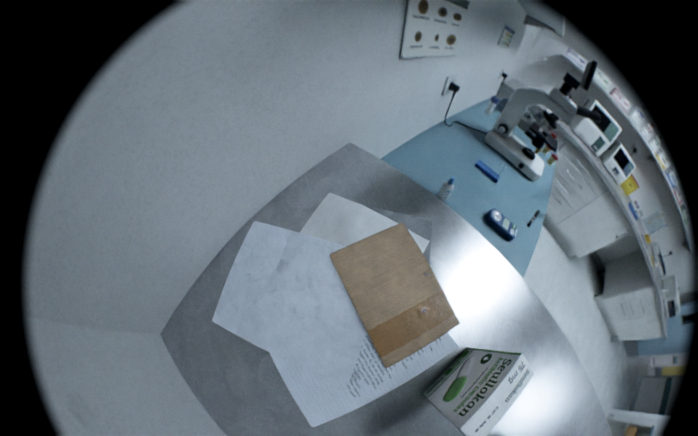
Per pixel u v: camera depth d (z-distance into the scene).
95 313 0.125
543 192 0.566
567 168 0.788
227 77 0.117
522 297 0.320
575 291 1.245
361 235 0.342
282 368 0.291
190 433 0.192
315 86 0.217
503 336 0.303
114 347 0.156
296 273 0.325
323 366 0.292
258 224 0.348
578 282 1.268
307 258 0.331
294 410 0.275
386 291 0.316
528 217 0.527
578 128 0.532
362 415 0.275
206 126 0.152
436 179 0.545
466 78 0.446
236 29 0.064
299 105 0.232
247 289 0.319
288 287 0.319
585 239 0.996
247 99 0.164
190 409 0.235
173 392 0.228
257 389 0.281
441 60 0.301
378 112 0.375
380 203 0.359
